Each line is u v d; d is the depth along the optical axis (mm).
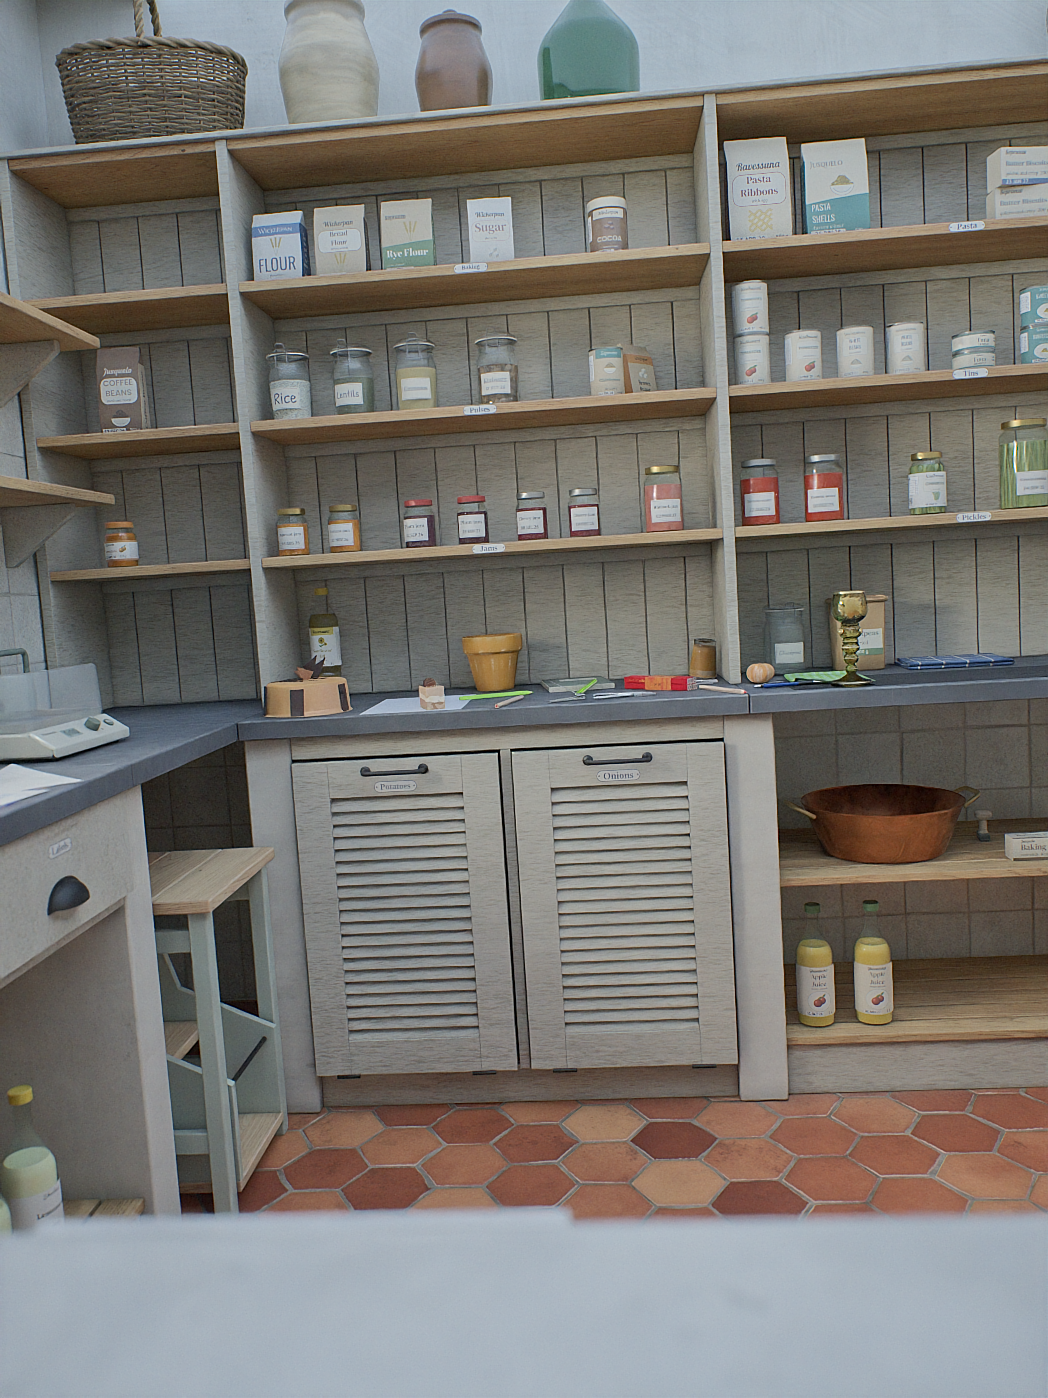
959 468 2634
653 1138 2213
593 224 2428
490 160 2567
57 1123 1859
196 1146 1991
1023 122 2539
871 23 2568
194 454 2744
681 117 2393
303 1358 378
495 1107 2389
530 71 2629
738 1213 1936
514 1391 357
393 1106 2419
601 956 2315
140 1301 415
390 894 2332
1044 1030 2300
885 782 2729
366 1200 2052
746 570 2691
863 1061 2344
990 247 2457
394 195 2663
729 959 2293
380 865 2332
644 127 2434
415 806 2311
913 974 2647
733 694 2242
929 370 2618
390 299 2579
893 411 2621
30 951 1476
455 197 2654
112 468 2761
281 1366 375
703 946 2294
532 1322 389
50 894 1535
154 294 2454
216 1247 447
